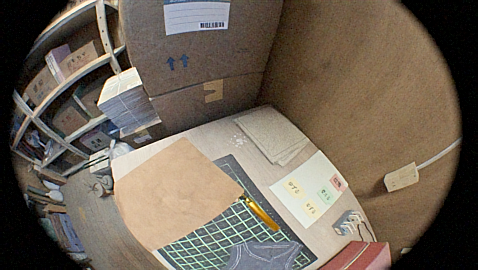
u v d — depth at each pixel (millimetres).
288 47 257
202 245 156
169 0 74
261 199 239
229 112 442
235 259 134
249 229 192
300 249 144
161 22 111
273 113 390
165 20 110
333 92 229
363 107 177
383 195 139
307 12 135
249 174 278
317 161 303
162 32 130
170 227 174
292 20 183
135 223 158
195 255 134
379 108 142
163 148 297
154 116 455
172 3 83
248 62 289
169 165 270
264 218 198
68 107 337
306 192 248
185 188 240
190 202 221
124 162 254
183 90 276
